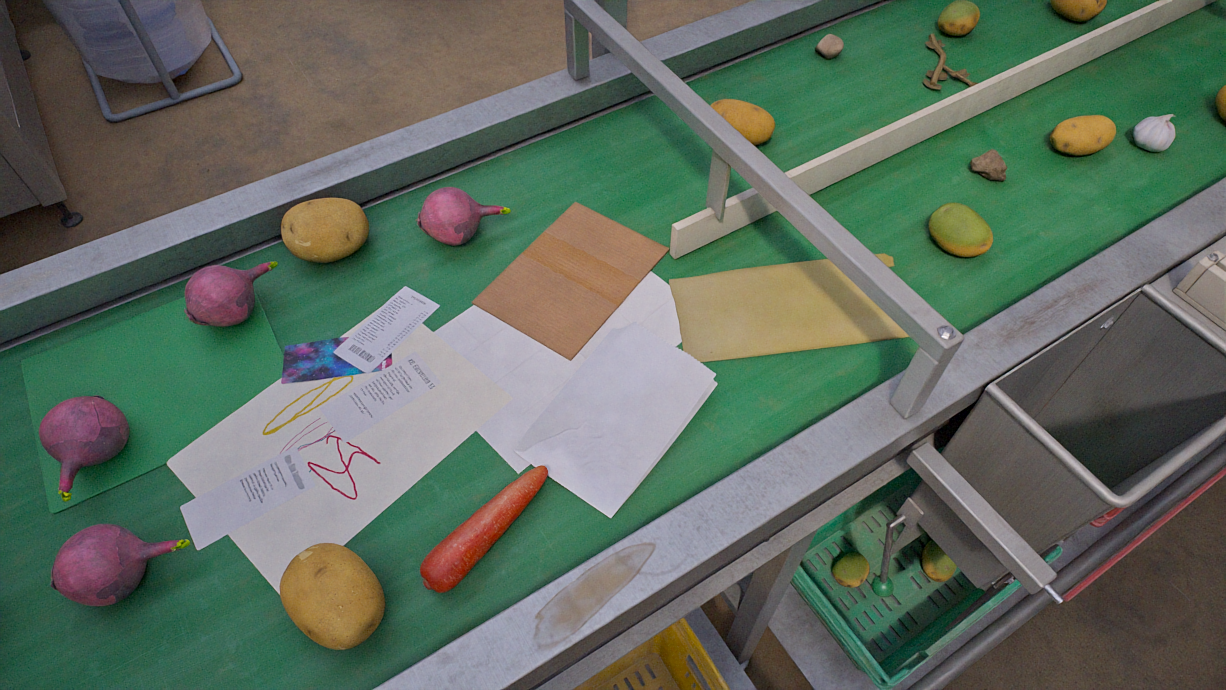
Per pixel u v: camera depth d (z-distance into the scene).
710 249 1.002
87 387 0.871
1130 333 0.941
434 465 0.819
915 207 1.050
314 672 0.698
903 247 1.006
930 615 1.385
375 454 0.826
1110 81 1.216
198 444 0.829
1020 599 1.412
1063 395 1.071
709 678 1.202
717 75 1.219
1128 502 0.740
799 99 1.185
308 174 1.007
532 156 1.105
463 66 2.610
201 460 0.819
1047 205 1.053
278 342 0.911
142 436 0.835
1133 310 0.925
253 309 0.938
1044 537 0.849
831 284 0.953
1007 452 0.841
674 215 1.038
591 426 0.821
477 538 0.734
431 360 0.897
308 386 0.874
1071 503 0.793
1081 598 1.575
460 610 0.731
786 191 0.813
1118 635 1.532
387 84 2.550
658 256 0.989
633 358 0.852
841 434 0.787
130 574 0.707
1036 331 0.865
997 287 0.968
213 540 0.769
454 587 0.744
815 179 1.036
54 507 0.787
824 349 0.910
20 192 2.026
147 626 0.721
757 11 1.235
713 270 0.981
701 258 0.993
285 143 2.375
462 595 0.739
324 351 0.903
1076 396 1.053
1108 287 0.903
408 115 2.457
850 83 1.209
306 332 0.920
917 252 1.001
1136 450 1.007
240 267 0.979
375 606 0.686
